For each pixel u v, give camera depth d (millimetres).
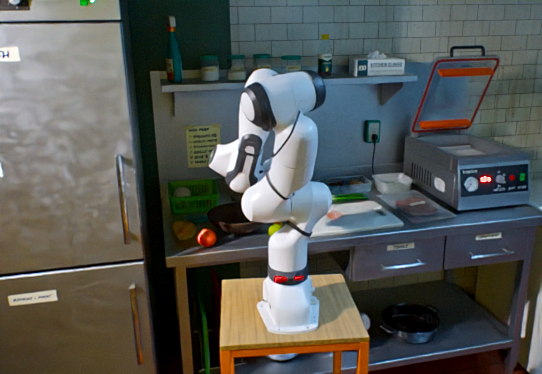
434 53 2641
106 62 1594
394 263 2132
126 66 1663
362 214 2215
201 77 2248
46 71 1562
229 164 1615
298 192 1448
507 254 2200
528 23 2716
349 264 2113
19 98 1566
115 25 1570
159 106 2398
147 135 2424
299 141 1256
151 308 2052
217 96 2447
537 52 2776
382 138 2706
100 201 1710
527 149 2936
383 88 2605
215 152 1660
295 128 1255
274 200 1401
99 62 1589
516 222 2190
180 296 1971
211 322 2611
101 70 1597
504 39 2710
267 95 1230
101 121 1639
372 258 2101
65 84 1585
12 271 1707
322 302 1603
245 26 2388
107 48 1583
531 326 2476
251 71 2438
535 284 2425
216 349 2395
